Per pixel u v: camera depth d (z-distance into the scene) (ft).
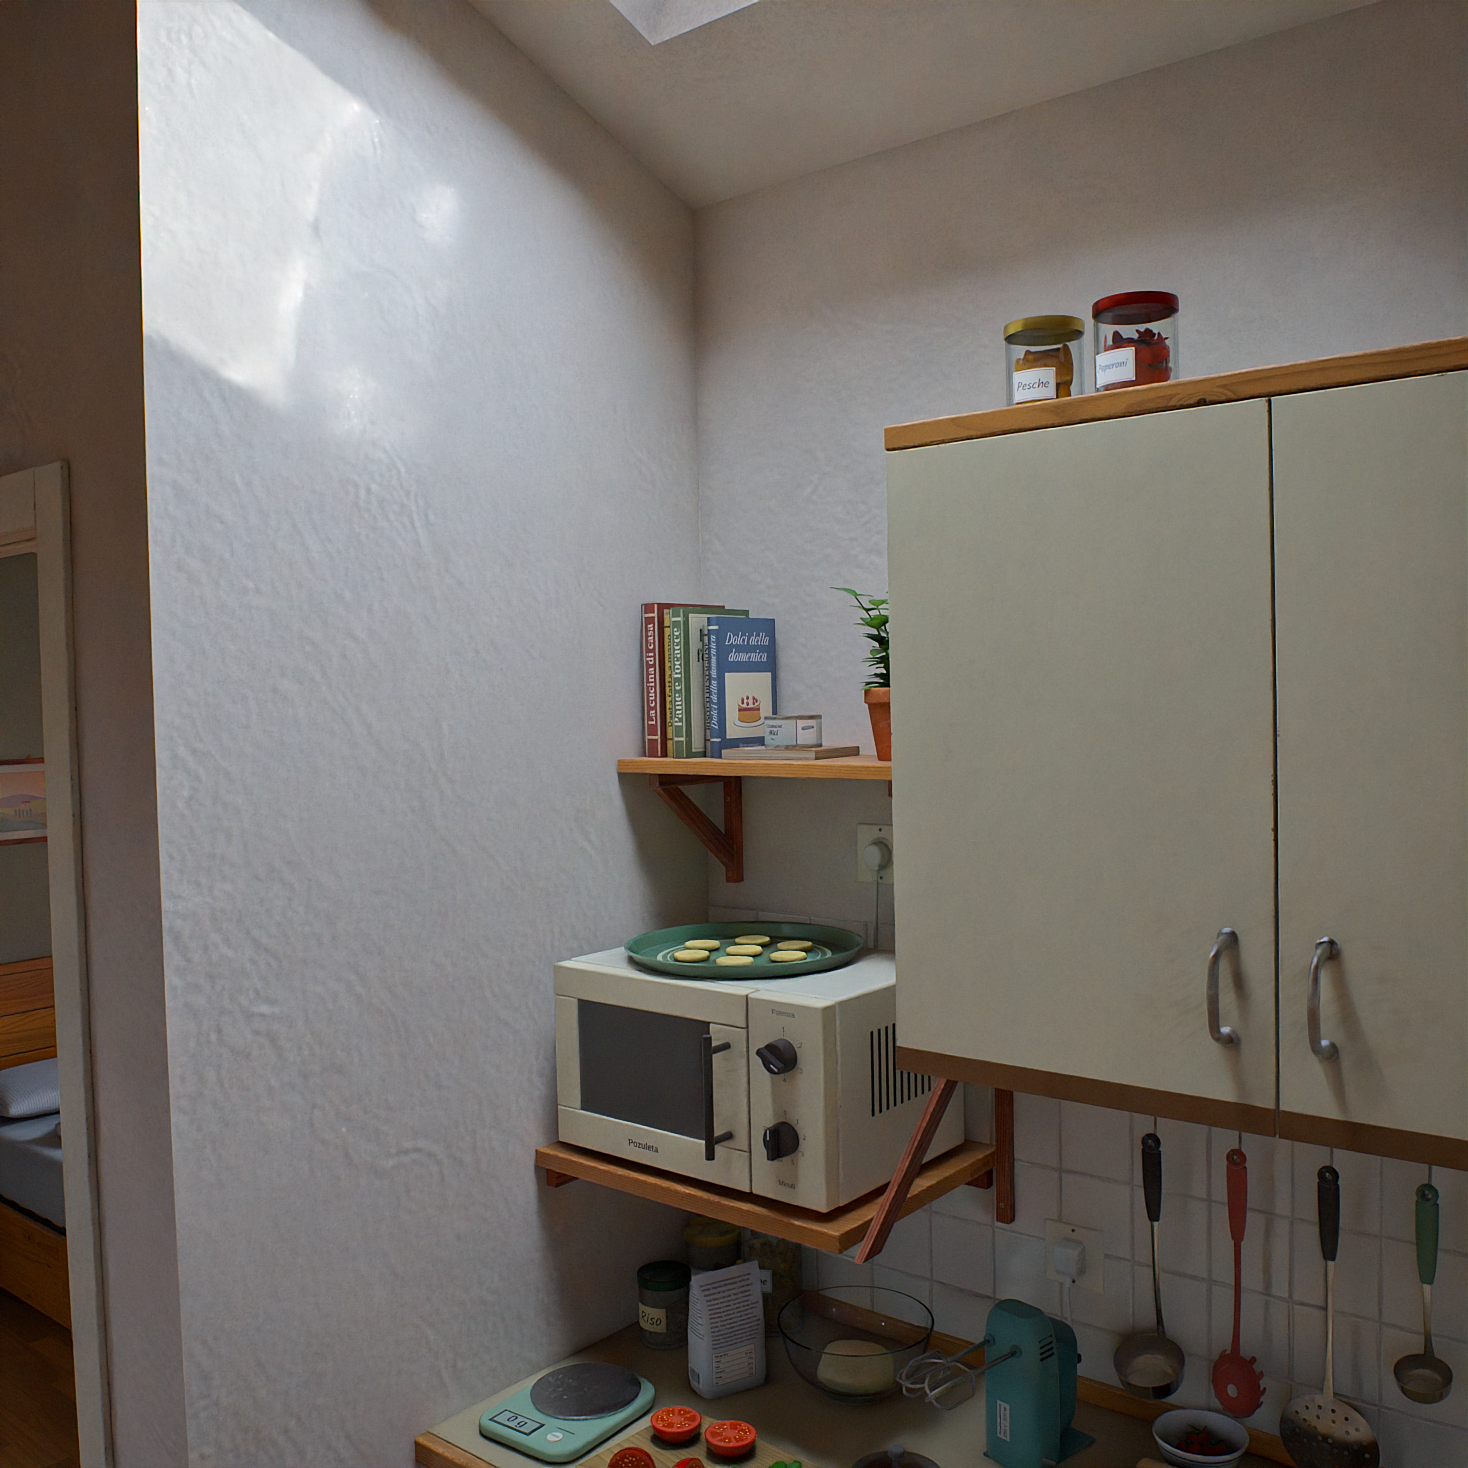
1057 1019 4.737
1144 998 4.534
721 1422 5.511
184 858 4.942
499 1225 6.075
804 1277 6.833
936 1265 6.340
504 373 6.094
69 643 5.204
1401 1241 5.049
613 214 6.614
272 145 5.199
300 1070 5.307
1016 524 4.766
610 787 6.608
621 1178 5.879
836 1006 5.301
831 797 6.643
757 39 5.799
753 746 6.612
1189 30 5.265
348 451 5.473
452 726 5.878
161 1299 5.005
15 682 15.804
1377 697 4.038
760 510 6.850
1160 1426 5.392
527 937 6.204
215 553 5.033
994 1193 6.136
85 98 5.039
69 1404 11.721
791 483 6.723
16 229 5.437
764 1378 6.096
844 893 6.615
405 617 5.689
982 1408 5.834
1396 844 4.019
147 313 4.825
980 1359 6.176
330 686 5.413
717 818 7.104
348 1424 5.464
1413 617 3.966
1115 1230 5.770
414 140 5.710
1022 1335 5.293
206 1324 4.996
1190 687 4.397
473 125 5.950
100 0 4.948
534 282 6.227
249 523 5.139
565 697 6.382
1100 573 4.577
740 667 6.534
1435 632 3.930
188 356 4.946
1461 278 4.813
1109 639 4.566
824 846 6.680
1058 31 5.412
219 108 5.028
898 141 6.234
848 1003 5.351
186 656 4.947
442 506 5.834
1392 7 4.912
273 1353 5.208
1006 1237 6.102
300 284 5.299
